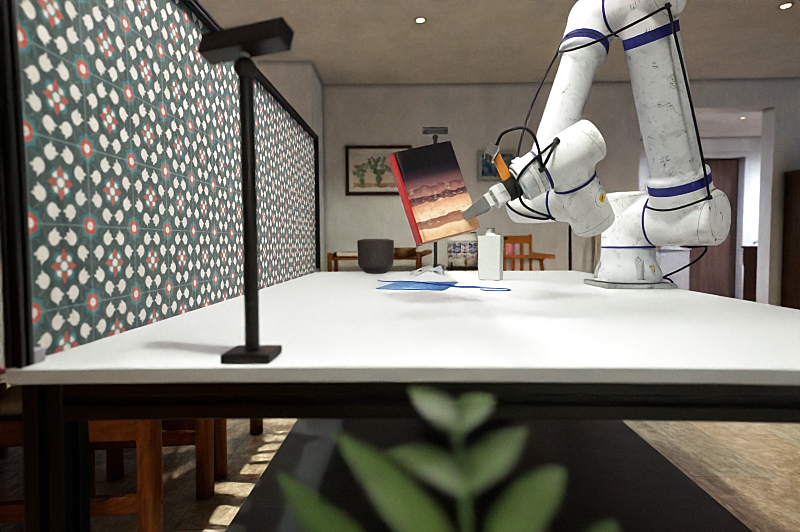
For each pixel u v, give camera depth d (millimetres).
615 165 4624
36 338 647
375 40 3596
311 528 197
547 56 3939
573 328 838
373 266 2277
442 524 182
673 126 1319
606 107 4600
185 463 2004
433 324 884
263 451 2105
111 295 802
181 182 1043
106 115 794
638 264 1528
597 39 1246
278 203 1789
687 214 1380
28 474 615
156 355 658
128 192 851
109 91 803
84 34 747
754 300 5112
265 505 1231
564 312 1025
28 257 609
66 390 609
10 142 587
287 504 1234
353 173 4613
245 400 616
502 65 4123
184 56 1065
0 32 581
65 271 699
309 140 2339
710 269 7335
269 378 593
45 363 623
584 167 1088
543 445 1576
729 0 3096
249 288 620
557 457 1490
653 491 1295
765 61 4159
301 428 1729
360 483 1335
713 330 818
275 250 1746
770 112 4657
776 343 717
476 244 4310
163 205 967
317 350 678
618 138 4613
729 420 593
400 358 628
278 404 605
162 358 640
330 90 4589
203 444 1708
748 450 2115
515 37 3568
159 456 1298
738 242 7287
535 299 1256
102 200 781
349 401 613
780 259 4667
